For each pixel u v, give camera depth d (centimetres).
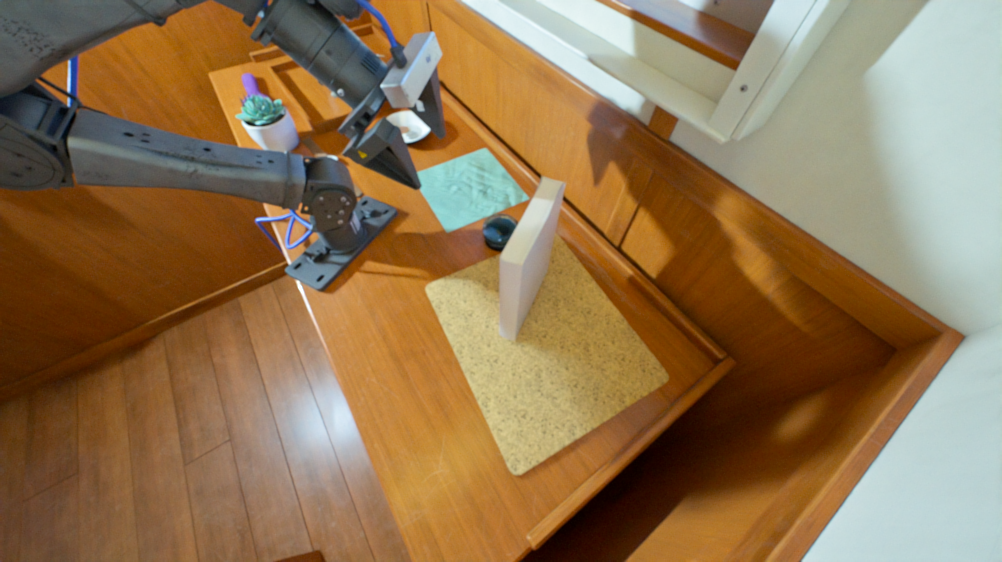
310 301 52.6
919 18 22.2
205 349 134.0
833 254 31.7
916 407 24.1
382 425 43.1
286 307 144.5
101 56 80.8
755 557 20.5
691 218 43.4
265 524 104.4
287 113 68.3
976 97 21.9
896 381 26.3
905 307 28.9
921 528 16.1
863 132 26.8
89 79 82.2
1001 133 21.7
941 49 22.1
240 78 87.0
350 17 34.2
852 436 24.1
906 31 22.9
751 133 33.3
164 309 132.7
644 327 51.2
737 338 46.3
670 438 73.6
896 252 28.5
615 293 54.4
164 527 103.6
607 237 58.5
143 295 124.5
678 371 47.6
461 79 76.3
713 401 56.4
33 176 32.5
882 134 26.0
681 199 43.3
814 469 23.9
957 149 23.4
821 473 23.0
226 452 114.7
